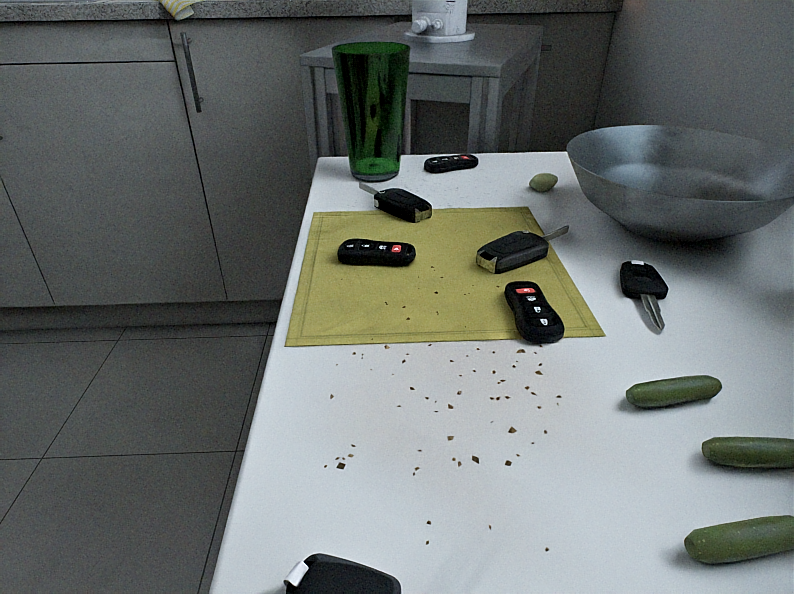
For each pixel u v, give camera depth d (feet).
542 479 0.959
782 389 1.145
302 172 4.533
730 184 1.876
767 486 0.941
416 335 1.312
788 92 2.337
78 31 3.899
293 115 4.277
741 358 1.232
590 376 1.186
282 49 4.014
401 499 0.927
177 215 4.701
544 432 1.049
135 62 4.030
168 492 3.851
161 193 4.587
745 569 0.817
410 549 0.850
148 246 4.853
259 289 5.143
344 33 3.971
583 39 4.055
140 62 4.030
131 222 4.720
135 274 5.003
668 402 1.080
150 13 3.768
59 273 4.968
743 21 2.608
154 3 3.736
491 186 2.130
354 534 0.873
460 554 0.842
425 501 0.923
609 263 1.605
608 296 1.455
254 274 5.051
